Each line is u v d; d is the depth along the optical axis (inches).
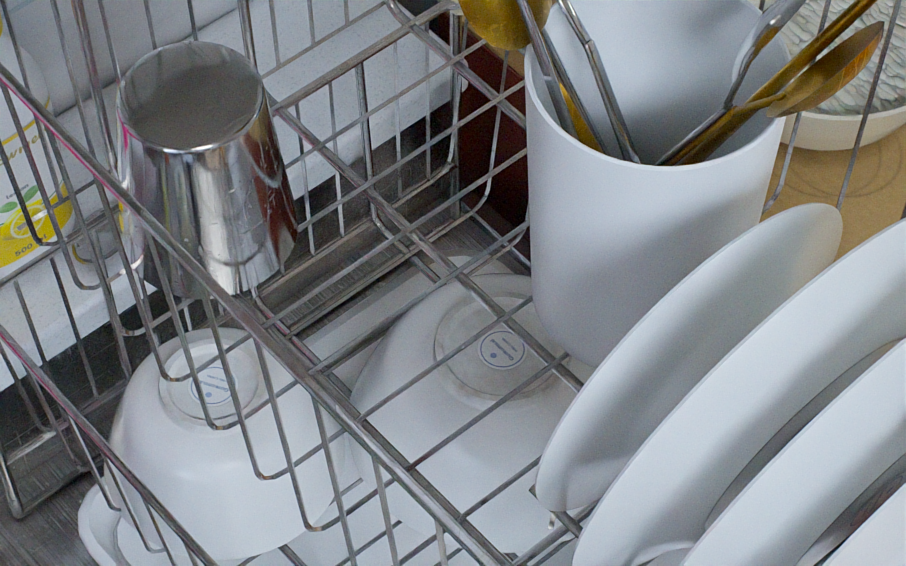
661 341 26.94
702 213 28.80
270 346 25.74
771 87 28.70
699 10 30.22
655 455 25.42
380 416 38.30
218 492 37.18
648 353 26.95
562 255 30.40
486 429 37.27
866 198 41.47
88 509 41.13
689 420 25.22
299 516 38.21
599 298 30.62
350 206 44.39
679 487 26.19
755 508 24.79
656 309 26.47
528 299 33.03
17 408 40.95
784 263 27.93
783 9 26.33
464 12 27.69
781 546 25.56
